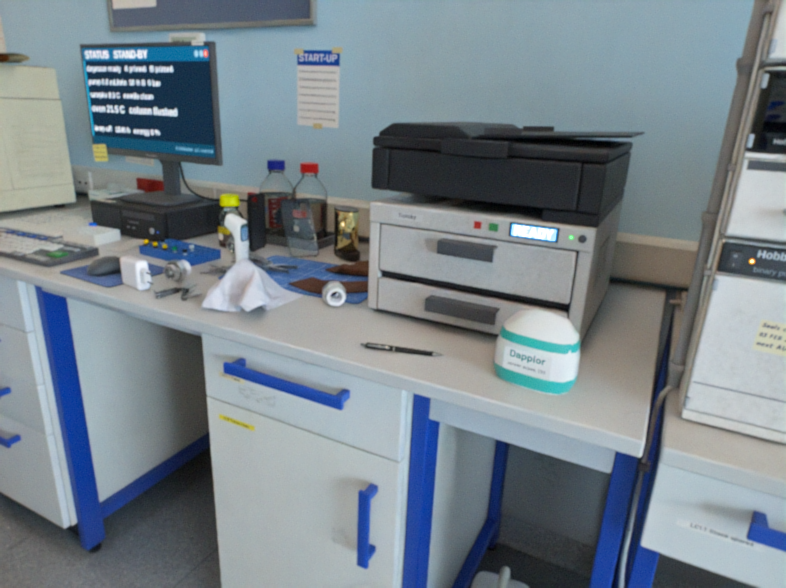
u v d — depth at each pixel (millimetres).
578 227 855
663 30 1188
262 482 1106
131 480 1755
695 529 723
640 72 1229
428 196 1199
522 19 1312
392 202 1011
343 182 1666
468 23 1372
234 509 1173
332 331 995
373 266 1052
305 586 1132
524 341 804
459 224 943
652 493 738
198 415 1972
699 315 736
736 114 686
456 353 925
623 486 788
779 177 620
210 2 1699
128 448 1721
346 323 1034
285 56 1641
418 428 931
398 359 895
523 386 815
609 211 968
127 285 1196
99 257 1396
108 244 1522
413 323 1047
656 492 734
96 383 1576
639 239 1281
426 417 917
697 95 1192
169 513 1807
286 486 1075
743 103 682
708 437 709
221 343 1051
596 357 930
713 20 1144
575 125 1321
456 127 924
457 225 945
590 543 1549
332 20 1540
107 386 1611
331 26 1546
